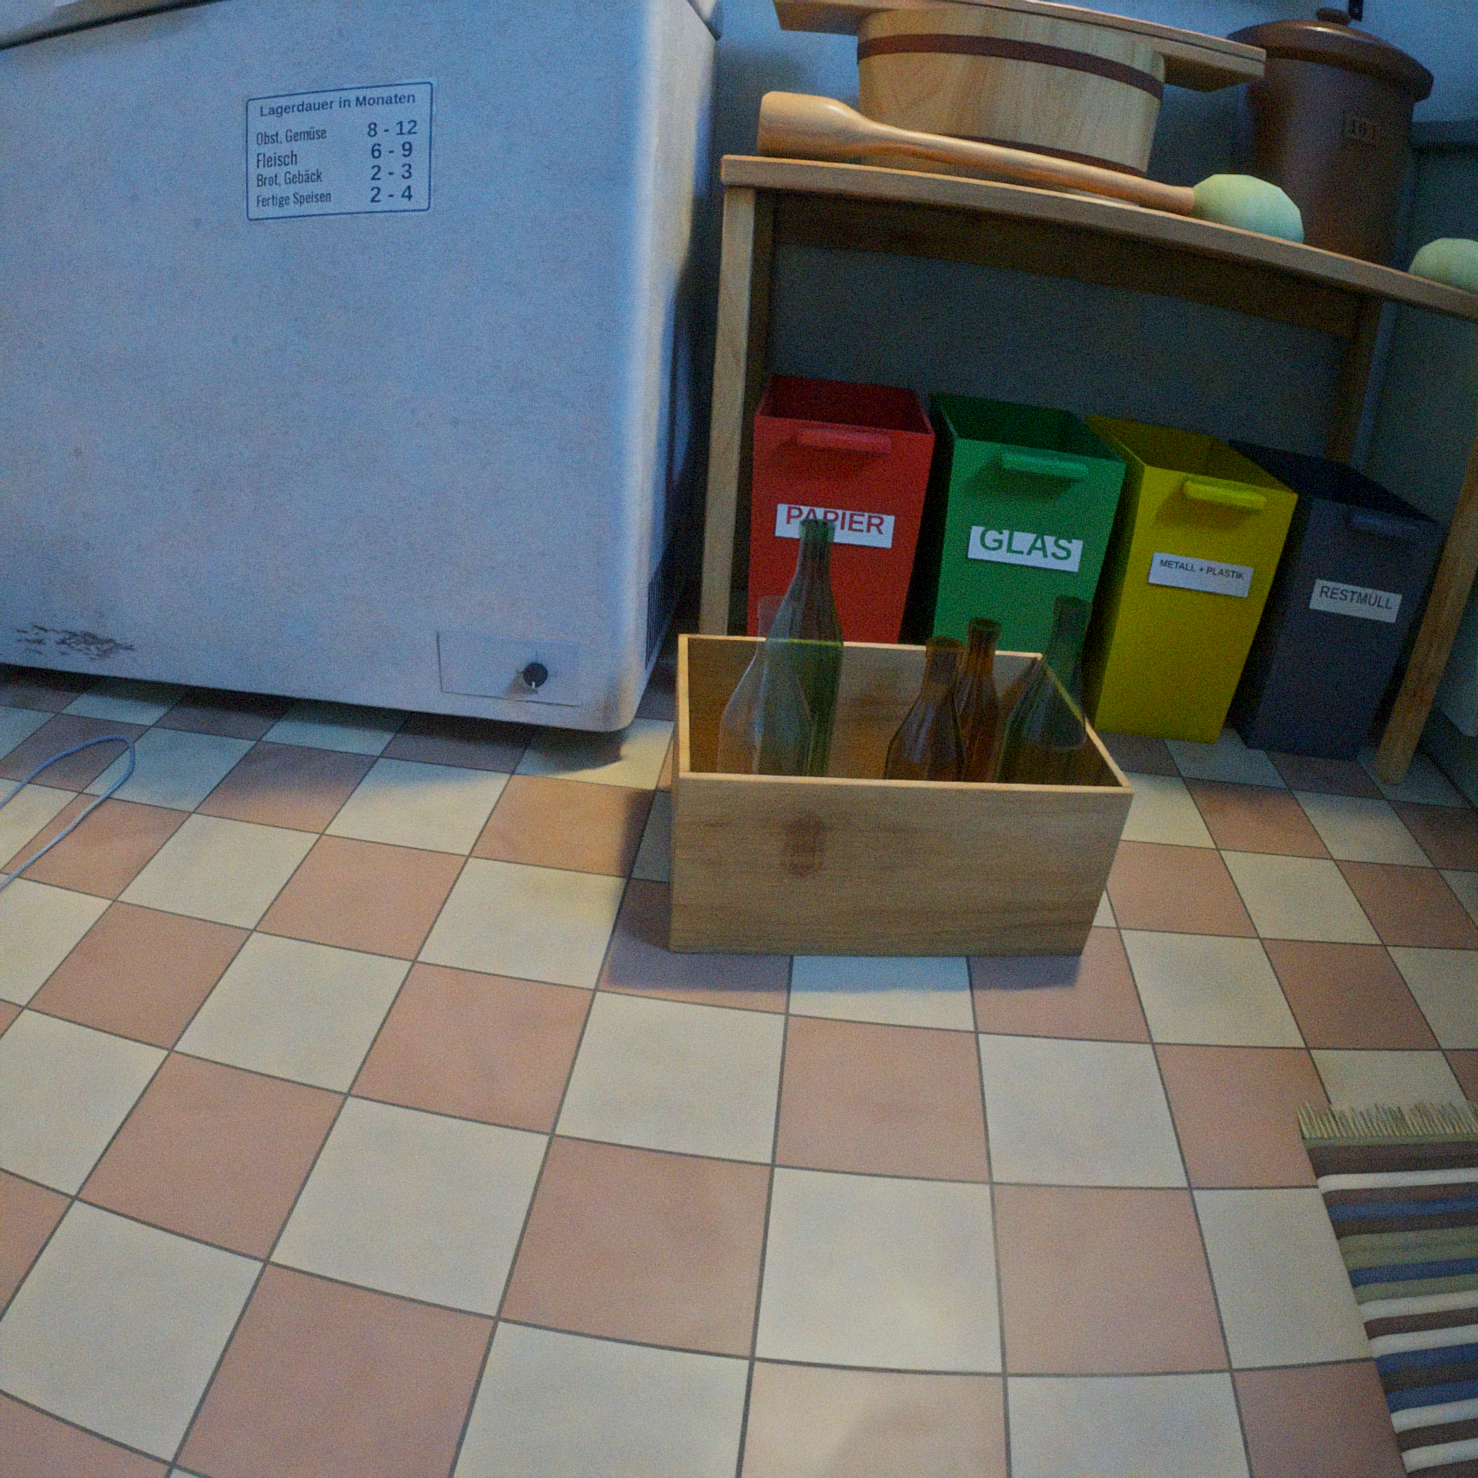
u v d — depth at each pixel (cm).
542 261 85.4
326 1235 57.7
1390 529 100.8
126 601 107.7
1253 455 121.0
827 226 130.8
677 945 84.2
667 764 110.8
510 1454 46.1
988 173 94.9
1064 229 125.9
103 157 83.4
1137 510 108.1
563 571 99.5
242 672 110.0
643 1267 58.0
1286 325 130.3
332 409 94.3
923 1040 76.5
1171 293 127.4
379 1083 69.6
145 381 94.8
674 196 94.7
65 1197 56.5
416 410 93.4
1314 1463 43.2
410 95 78.9
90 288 90.3
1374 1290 52.8
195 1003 74.4
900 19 91.6
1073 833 79.2
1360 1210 58.8
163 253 88.0
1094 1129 68.2
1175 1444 45.9
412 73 77.9
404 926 85.1
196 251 87.7
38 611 110.1
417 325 89.4
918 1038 76.6
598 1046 74.7
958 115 93.0
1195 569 110.1
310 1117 66.1
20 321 92.7
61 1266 51.9
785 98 89.6
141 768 103.6
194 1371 47.6
